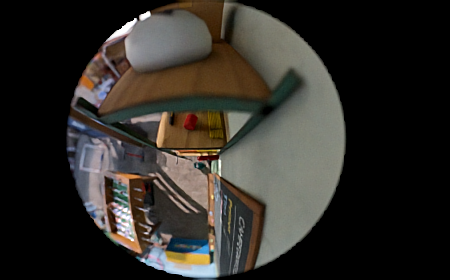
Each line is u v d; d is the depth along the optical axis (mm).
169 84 110
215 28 165
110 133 823
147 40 66
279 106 113
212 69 127
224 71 126
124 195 784
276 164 126
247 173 245
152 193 1408
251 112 131
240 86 111
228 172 471
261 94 108
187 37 82
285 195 87
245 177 256
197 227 1212
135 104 102
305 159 65
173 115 489
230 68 132
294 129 87
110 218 490
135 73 140
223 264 210
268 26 53
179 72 123
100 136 1293
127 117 121
